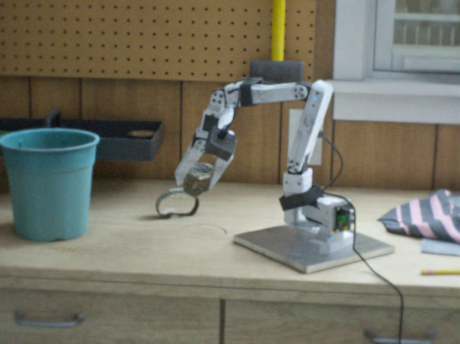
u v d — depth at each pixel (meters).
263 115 1.891
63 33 1.858
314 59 1.857
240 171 1.922
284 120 1.890
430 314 1.422
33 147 1.616
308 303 1.431
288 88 1.468
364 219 1.698
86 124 1.884
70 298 1.457
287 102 1.881
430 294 1.382
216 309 1.444
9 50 1.874
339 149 1.897
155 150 1.746
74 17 1.849
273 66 1.781
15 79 1.909
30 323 1.435
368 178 1.907
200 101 1.893
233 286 1.401
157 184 1.904
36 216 1.517
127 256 1.475
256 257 1.484
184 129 1.909
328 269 1.437
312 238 1.504
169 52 1.853
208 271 1.418
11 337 1.481
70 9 1.846
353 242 1.460
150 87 1.894
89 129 1.886
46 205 1.510
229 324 1.449
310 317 1.436
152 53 1.855
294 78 1.777
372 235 1.607
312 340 1.445
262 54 1.841
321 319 1.436
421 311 1.421
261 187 1.899
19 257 1.457
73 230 1.545
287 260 1.447
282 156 1.909
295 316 1.438
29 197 1.509
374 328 1.433
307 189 1.523
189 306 1.446
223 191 1.863
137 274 1.407
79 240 1.546
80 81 1.901
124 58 1.862
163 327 1.458
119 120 1.880
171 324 1.455
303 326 1.441
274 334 1.447
